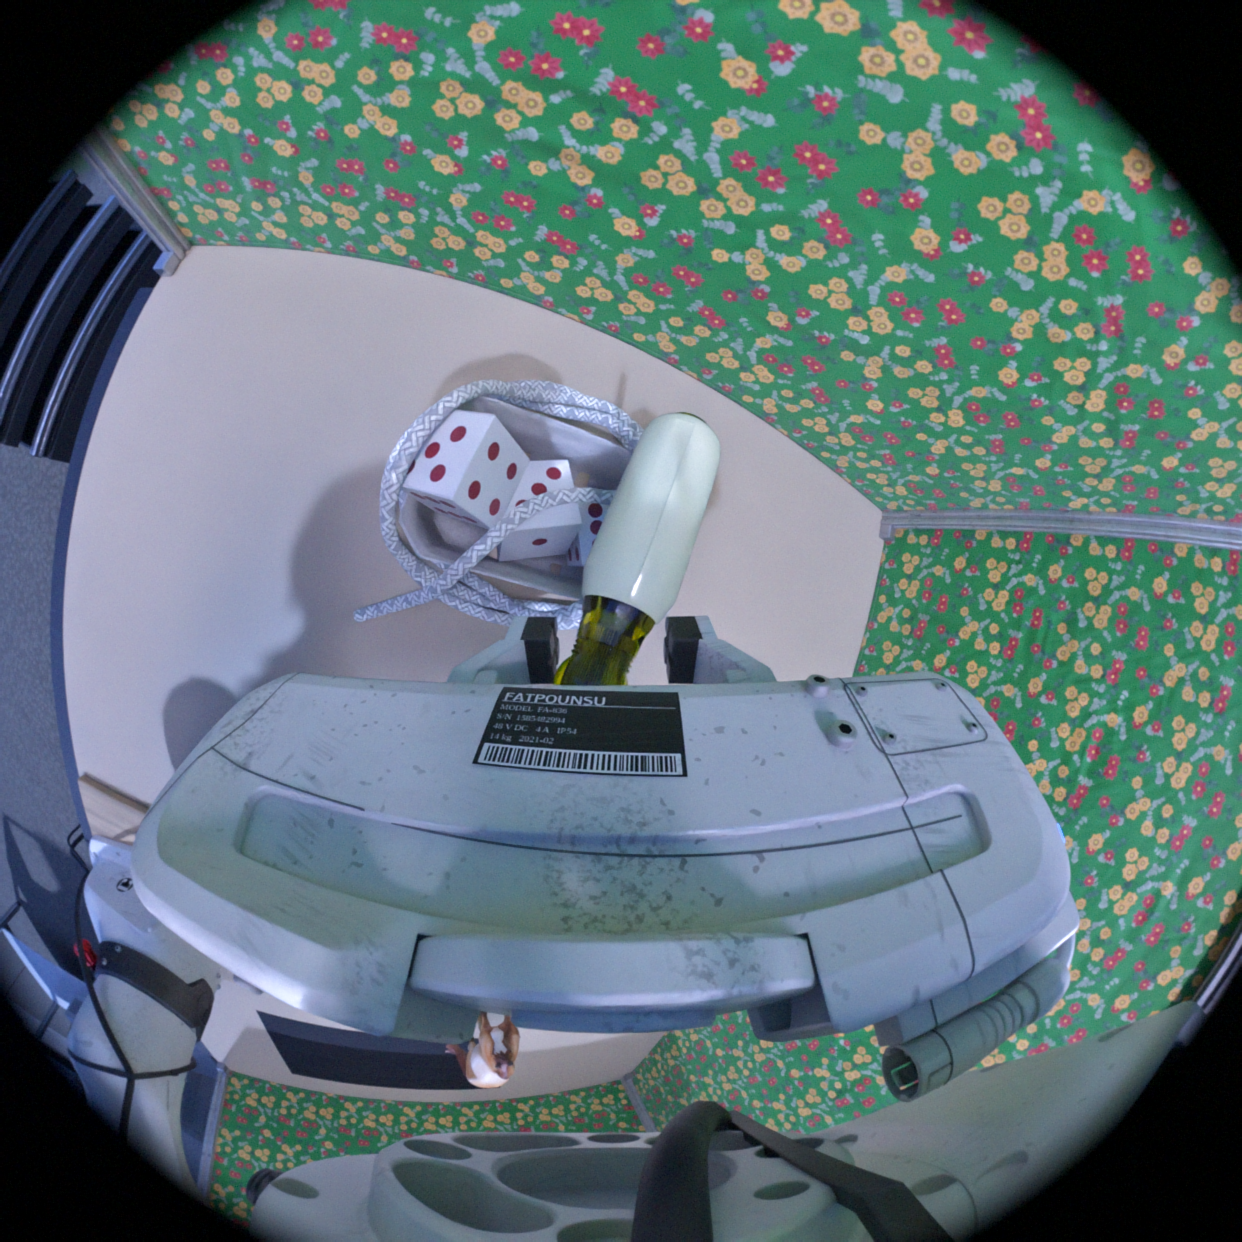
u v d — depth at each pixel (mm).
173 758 199
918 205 83
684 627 123
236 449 199
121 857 149
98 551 148
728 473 358
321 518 239
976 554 338
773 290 188
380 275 213
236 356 180
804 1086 255
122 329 111
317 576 244
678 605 358
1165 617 122
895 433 286
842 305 176
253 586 223
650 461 126
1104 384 91
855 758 64
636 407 315
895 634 431
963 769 57
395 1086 320
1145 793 110
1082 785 175
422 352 243
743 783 62
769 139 83
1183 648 101
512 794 60
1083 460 157
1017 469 226
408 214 159
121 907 110
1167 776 94
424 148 104
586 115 88
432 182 132
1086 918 115
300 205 126
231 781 52
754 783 62
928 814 53
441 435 186
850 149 72
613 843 55
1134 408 83
